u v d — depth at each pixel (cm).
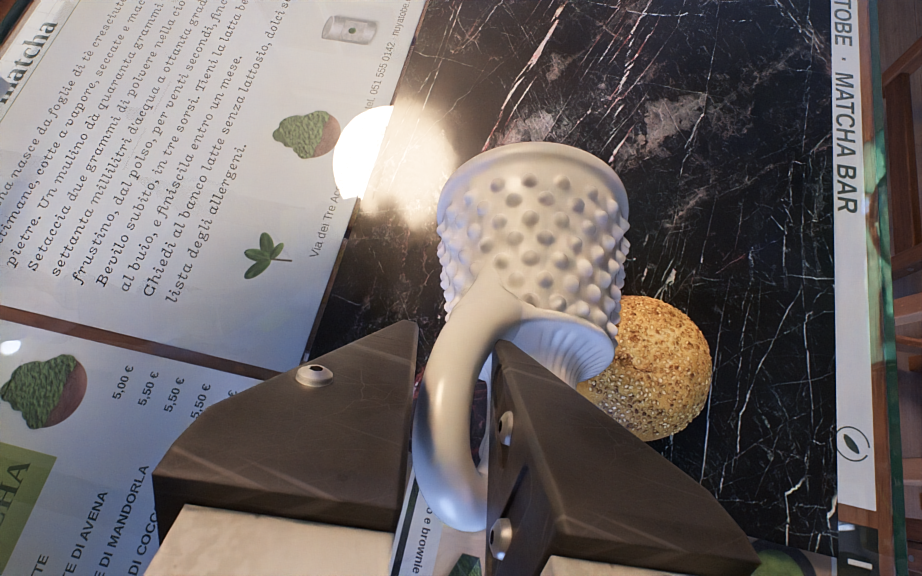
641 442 7.8
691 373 21.1
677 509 6.2
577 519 5.6
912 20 163.7
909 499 116.0
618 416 21.2
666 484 6.7
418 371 25.0
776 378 24.2
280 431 5.8
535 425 7.5
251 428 5.7
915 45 122.5
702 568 5.7
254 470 5.1
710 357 22.5
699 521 6.0
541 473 6.4
